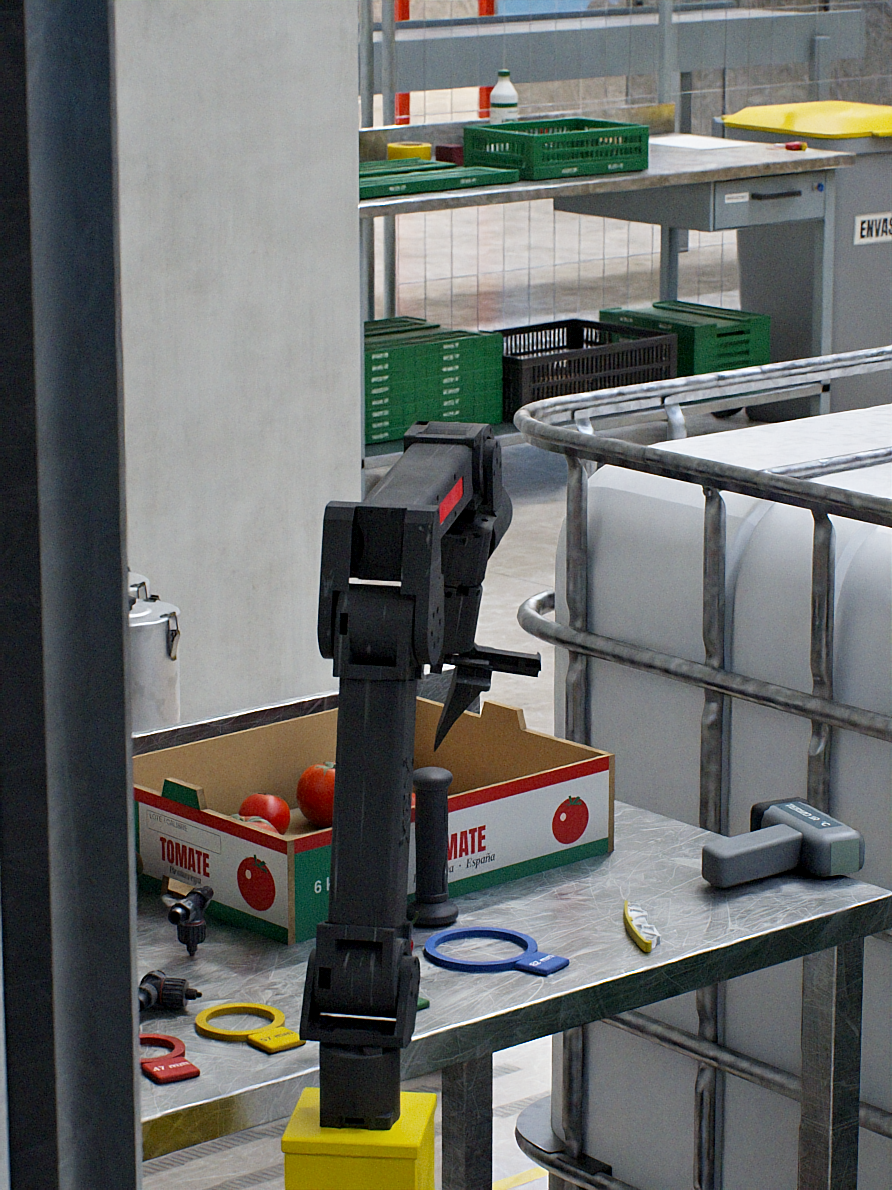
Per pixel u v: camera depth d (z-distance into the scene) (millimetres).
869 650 3512
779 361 10100
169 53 5850
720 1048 3720
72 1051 1828
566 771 3177
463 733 3365
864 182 9850
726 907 3077
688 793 3738
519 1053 5197
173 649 4888
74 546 1770
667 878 3158
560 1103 4006
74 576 1774
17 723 1647
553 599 3977
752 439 3890
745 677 3605
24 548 1632
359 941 2561
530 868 3167
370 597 2548
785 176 9432
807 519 3602
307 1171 2540
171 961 2942
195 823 3055
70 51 1715
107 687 1776
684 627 3704
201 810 3047
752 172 9308
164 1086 2662
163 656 4881
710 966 2974
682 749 3735
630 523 3771
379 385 8821
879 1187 3597
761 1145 3731
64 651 1778
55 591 1768
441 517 2638
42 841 1669
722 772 3699
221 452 6073
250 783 3312
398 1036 2536
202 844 3052
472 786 3367
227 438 6076
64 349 1745
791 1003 3660
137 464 5959
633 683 3782
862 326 9982
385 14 9668
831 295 9666
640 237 14244
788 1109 3689
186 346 5982
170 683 4903
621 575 3773
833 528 3490
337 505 2557
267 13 5968
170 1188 4706
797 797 3257
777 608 3591
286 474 6176
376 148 9391
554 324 9665
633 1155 3902
